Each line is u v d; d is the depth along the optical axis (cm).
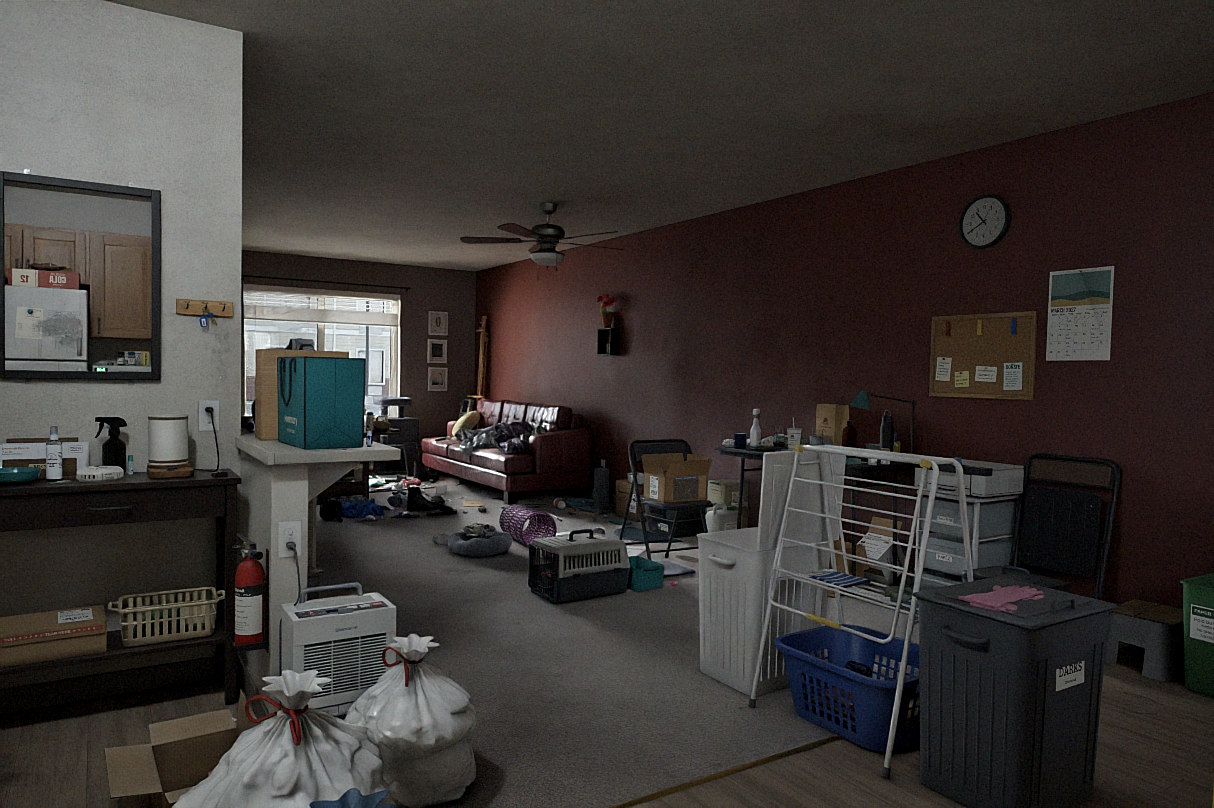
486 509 684.3
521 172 505.5
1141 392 366.3
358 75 344.6
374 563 493.0
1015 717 211.4
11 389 269.6
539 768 241.6
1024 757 211.2
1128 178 370.8
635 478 479.4
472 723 220.6
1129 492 370.6
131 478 272.1
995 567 386.6
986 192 429.9
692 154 456.4
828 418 502.8
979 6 269.4
